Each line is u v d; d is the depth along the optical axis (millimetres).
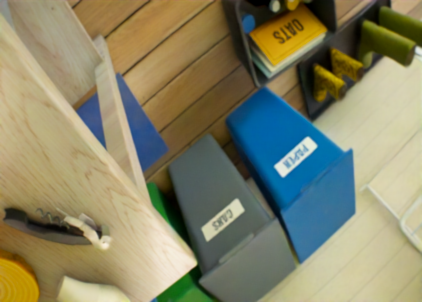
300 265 1315
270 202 1272
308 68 1509
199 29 1170
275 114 1287
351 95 1709
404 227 1146
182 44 1171
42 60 756
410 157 1330
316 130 1133
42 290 325
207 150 1357
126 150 529
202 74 1275
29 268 295
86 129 273
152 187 1397
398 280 1075
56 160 258
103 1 967
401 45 1268
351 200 1169
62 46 764
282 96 1533
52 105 234
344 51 1563
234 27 1124
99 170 283
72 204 288
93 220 308
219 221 1100
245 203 1095
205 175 1272
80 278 341
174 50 1169
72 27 753
